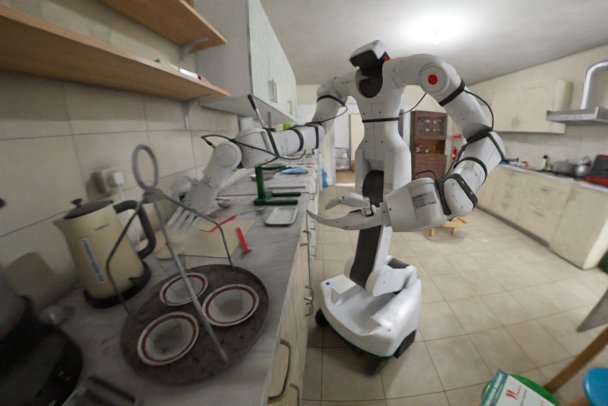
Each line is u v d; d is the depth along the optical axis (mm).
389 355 784
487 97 2883
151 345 241
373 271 843
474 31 1449
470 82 3119
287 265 476
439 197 361
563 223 1418
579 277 1118
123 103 504
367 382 853
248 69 890
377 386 823
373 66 595
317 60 2794
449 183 343
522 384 386
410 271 1044
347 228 432
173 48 688
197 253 532
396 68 511
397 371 883
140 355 214
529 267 1424
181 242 598
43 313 233
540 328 853
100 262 304
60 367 151
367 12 1463
